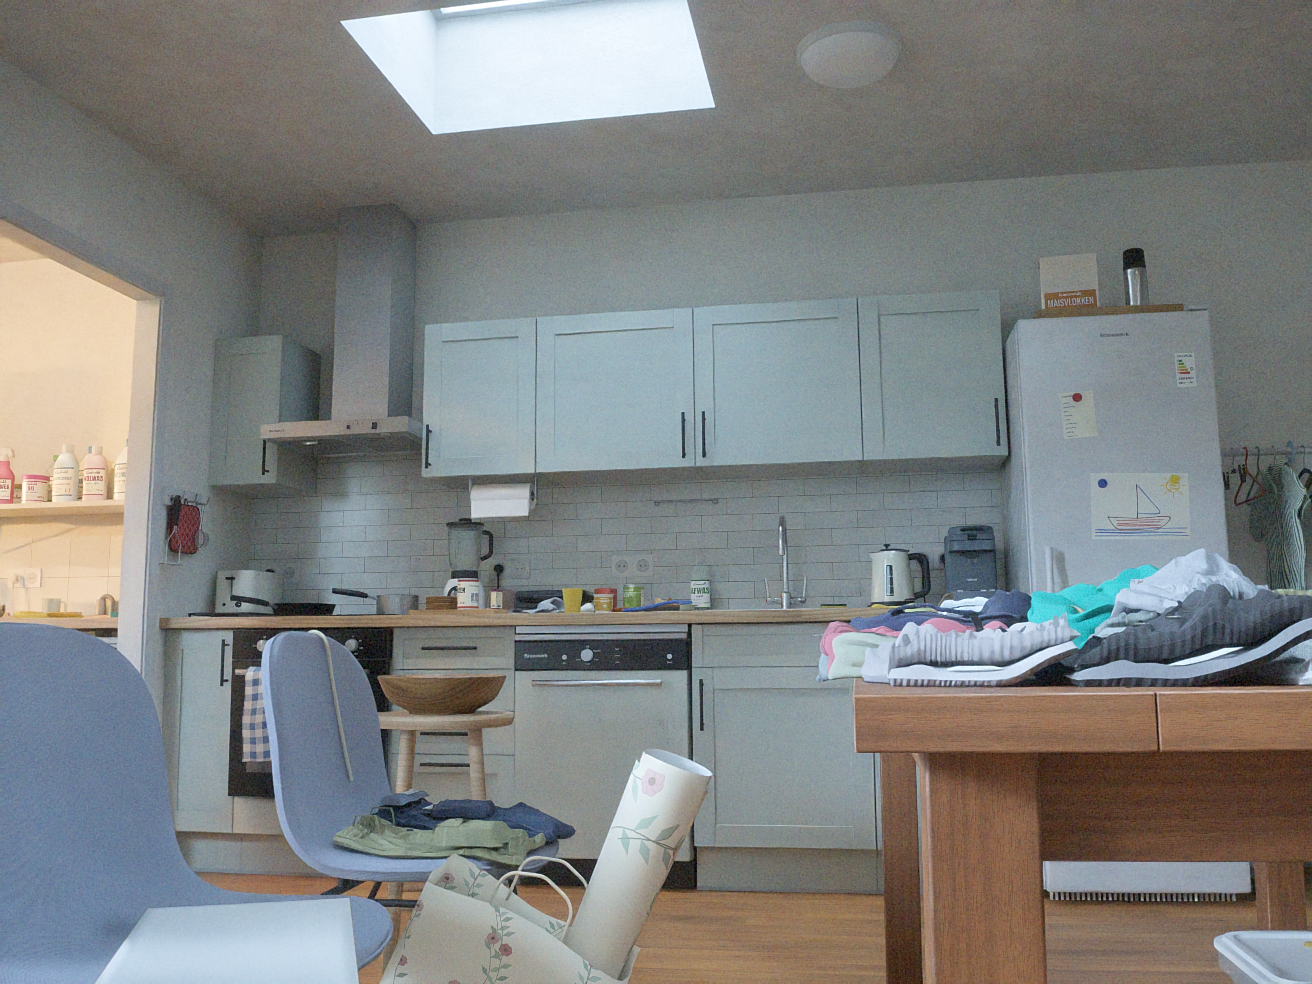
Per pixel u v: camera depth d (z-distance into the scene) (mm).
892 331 4041
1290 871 2368
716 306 4163
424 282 4760
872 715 769
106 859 1437
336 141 4000
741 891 3683
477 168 4249
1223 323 4154
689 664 3799
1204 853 790
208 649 4091
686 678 3742
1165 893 3514
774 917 3316
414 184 4386
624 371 4200
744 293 4502
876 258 4425
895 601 3947
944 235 4389
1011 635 873
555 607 3920
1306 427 4051
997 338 3962
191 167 4189
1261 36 3316
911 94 3698
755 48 3408
